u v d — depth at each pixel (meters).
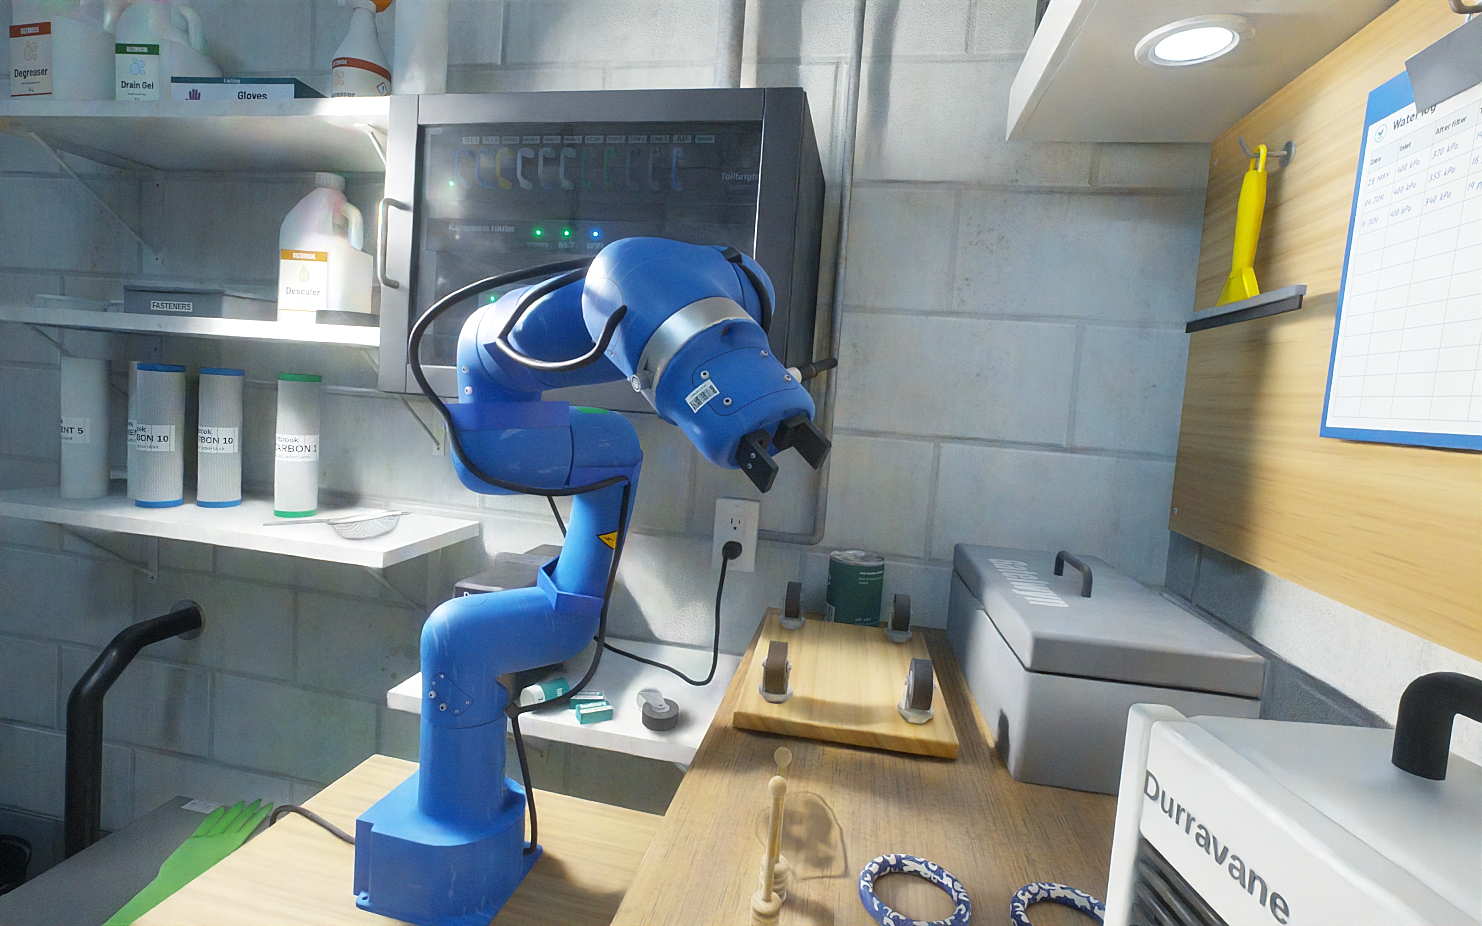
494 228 0.928
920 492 1.141
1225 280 0.912
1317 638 0.711
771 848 0.453
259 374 1.395
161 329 1.109
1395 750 0.262
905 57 1.110
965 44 1.090
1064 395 1.088
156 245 1.424
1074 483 1.091
